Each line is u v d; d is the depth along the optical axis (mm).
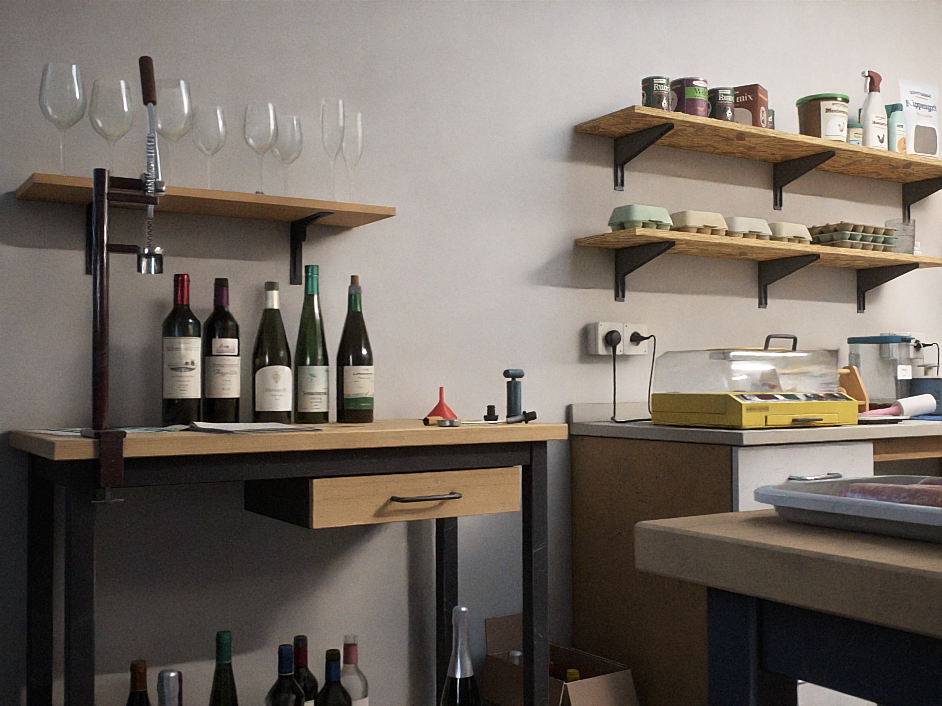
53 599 2016
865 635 539
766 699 602
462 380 2525
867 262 3129
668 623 2374
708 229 2721
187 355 2005
